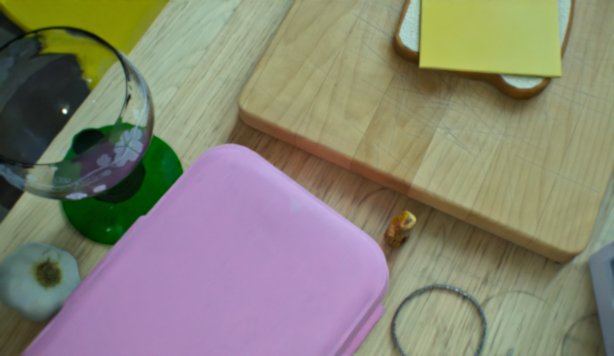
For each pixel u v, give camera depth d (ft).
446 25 1.565
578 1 1.646
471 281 1.485
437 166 1.501
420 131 1.530
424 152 1.512
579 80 1.572
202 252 1.260
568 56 1.594
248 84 1.574
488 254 1.505
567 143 1.518
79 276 1.494
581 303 1.467
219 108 1.633
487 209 1.466
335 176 1.571
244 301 1.229
